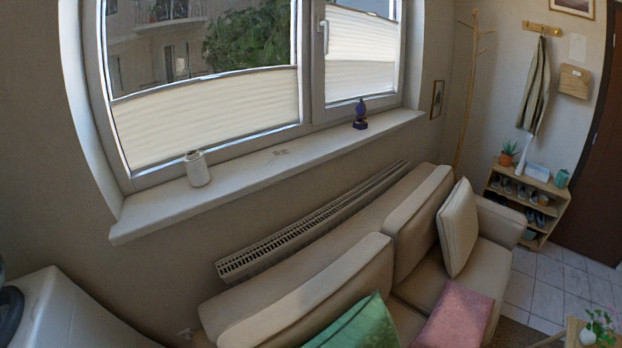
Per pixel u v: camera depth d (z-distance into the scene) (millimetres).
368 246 555
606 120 609
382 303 384
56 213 132
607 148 623
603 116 627
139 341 219
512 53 1133
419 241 701
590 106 715
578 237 833
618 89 479
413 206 714
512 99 1244
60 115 139
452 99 1661
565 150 948
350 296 425
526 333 507
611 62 482
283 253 612
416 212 700
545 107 958
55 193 134
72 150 173
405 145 1253
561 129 955
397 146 1173
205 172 482
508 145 1261
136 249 318
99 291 199
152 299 346
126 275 284
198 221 464
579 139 835
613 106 540
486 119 1465
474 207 833
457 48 1478
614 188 570
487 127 1474
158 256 372
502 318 673
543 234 1006
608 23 404
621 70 424
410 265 692
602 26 457
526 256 1044
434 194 802
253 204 595
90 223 212
